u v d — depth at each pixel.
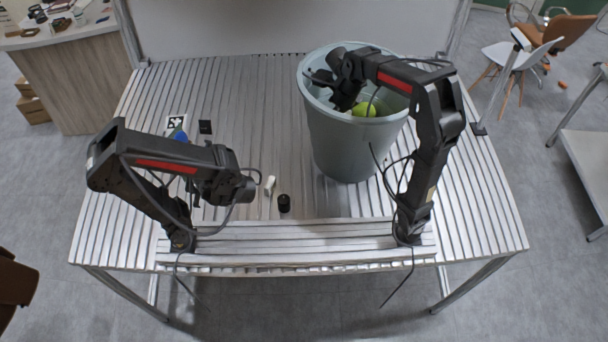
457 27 1.250
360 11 1.250
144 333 1.507
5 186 2.003
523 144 2.287
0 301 0.855
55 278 1.631
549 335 1.463
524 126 2.403
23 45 1.562
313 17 1.270
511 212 0.972
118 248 0.885
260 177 0.848
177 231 0.750
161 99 1.243
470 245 0.916
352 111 1.033
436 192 1.009
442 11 1.233
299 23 1.291
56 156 2.176
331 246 0.865
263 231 0.888
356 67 0.729
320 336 1.545
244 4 1.207
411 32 1.326
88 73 1.843
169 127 1.156
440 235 0.926
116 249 0.882
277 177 1.037
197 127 1.155
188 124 1.164
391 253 0.853
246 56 1.395
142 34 1.264
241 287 1.687
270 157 1.096
